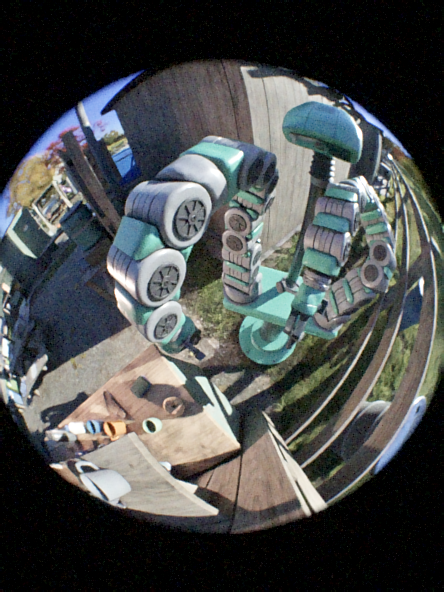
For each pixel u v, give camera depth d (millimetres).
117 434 482
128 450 188
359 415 754
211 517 88
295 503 72
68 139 348
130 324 1800
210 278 1891
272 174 268
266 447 392
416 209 562
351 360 924
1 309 1937
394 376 947
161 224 146
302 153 1069
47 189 2845
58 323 2046
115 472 150
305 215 425
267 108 551
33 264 2833
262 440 472
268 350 1329
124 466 166
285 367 1351
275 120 659
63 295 2331
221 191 178
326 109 119
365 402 926
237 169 178
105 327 1839
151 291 172
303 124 161
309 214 406
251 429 699
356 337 1292
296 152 1022
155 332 216
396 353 1047
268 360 1369
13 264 2085
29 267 2734
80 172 636
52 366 1675
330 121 126
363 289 414
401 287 706
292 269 655
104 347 1712
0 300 1832
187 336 344
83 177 682
